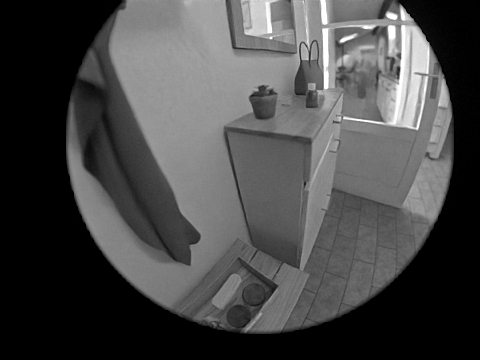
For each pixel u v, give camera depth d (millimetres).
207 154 447
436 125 1330
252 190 536
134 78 255
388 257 744
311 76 727
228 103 490
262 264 516
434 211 902
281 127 398
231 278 440
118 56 220
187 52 341
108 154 184
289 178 420
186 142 383
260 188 507
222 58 437
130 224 225
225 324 323
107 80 160
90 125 155
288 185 433
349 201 1253
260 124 435
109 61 157
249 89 569
